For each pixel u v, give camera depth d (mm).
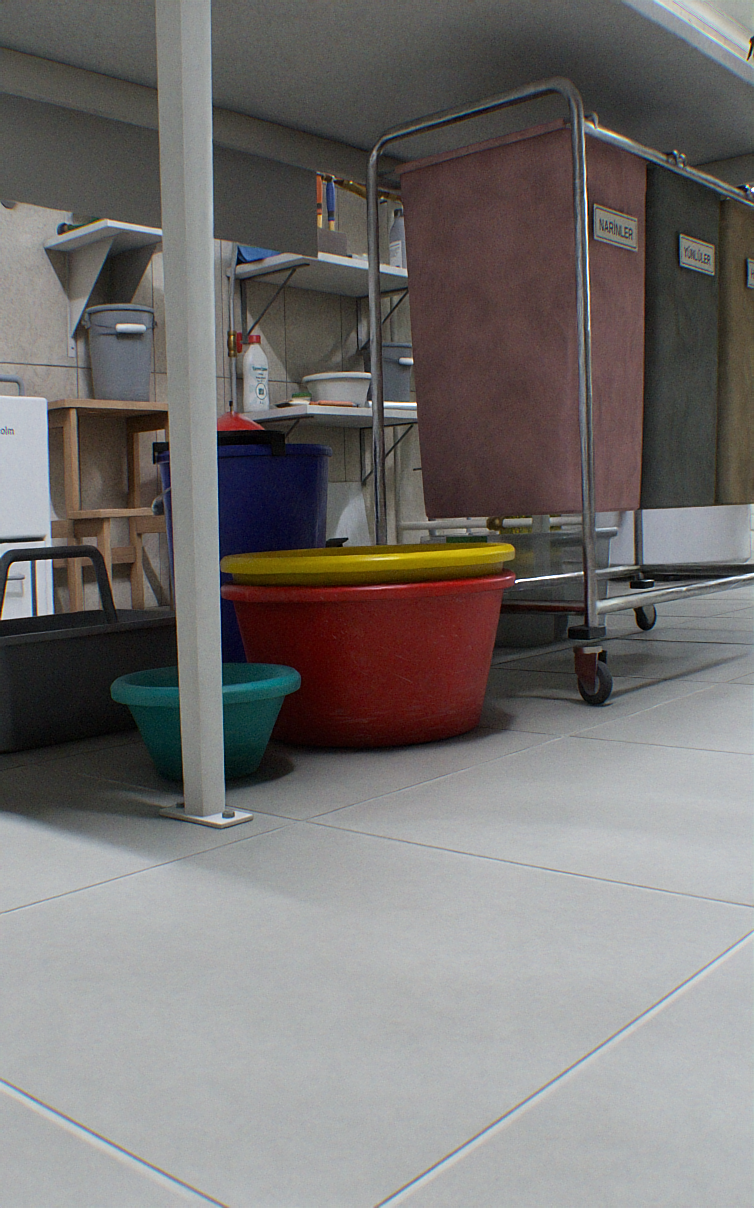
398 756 1331
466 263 1747
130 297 3617
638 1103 529
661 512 3943
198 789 1073
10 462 2910
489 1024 624
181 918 814
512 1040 603
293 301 4296
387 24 1662
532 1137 505
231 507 1725
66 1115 540
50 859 968
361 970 708
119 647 1549
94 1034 628
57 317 3533
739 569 2321
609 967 692
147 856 970
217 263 4019
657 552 3952
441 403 1801
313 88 1908
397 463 4633
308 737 1399
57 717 1480
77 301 3536
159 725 1214
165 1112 541
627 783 1148
